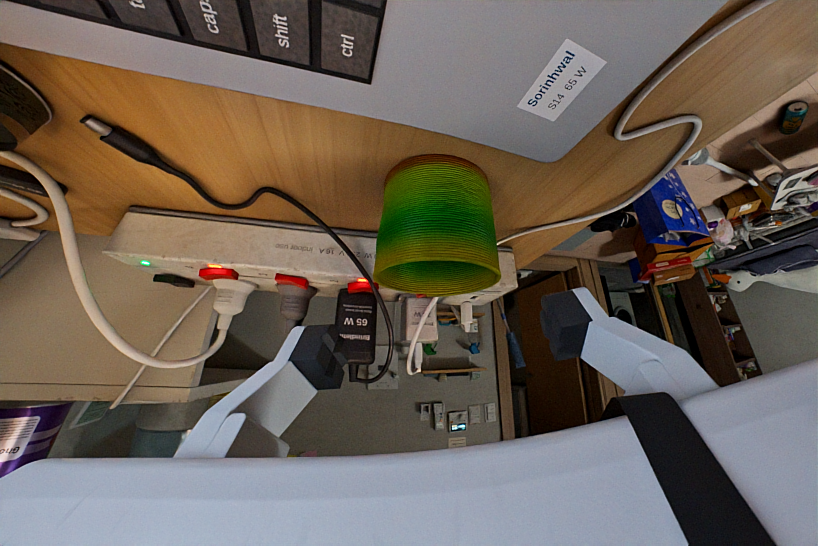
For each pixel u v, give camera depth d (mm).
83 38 56
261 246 179
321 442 1153
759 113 846
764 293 2265
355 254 202
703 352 2329
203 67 69
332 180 154
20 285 189
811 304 1915
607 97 89
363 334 201
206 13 55
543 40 70
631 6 60
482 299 274
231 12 56
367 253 206
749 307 2373
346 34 65
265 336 566
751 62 85
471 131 106
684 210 1010
